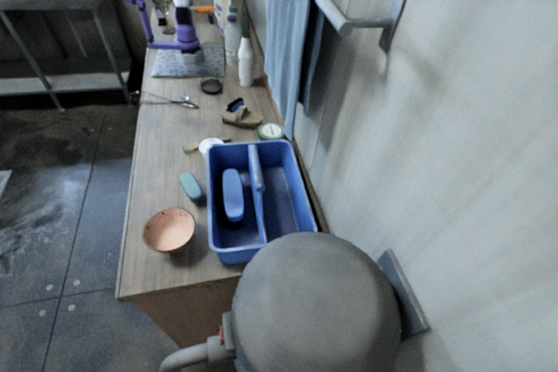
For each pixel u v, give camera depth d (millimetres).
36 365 1397
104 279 1676
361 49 549
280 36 726
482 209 333
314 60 599
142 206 959
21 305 1558
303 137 991
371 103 538
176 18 1373
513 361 319
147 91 1359
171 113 1271
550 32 246
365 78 548
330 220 832
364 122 572
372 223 591
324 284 422
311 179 961
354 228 679
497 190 312
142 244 875
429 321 452
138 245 872
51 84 2450
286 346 377
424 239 439
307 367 370
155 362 1439
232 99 1367
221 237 903
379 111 515
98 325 1524
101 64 2696
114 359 1435
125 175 2166
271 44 803
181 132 1199
